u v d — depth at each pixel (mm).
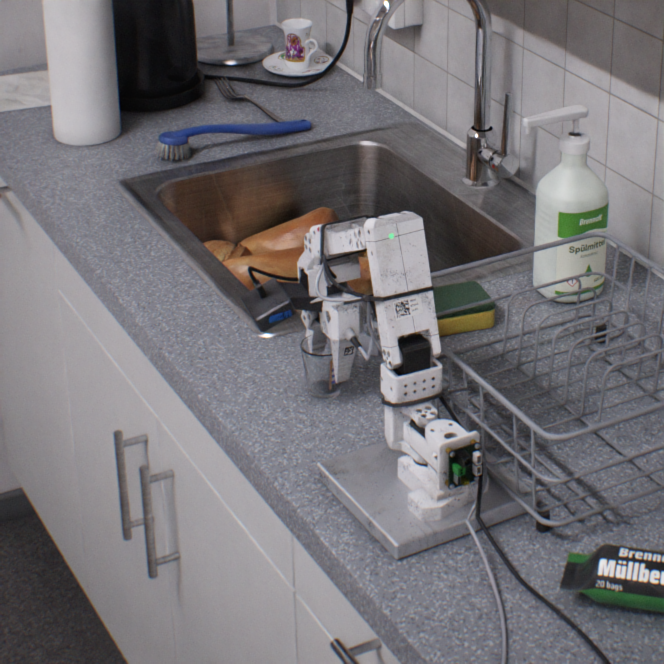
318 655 1695
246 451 1644
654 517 1545
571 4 2073
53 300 2386
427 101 2464
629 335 1825
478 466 1496
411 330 1532
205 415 1736
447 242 2264
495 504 1532
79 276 2230
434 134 2421
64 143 2381
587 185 1898
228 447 1691
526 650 1366
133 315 1903
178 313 1909
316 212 2306
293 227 2289
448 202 2248
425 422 1533
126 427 2172
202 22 2883
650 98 1964
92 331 2227
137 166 2308
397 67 2529
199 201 2290
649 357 1781
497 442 1622
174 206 2270
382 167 2397
